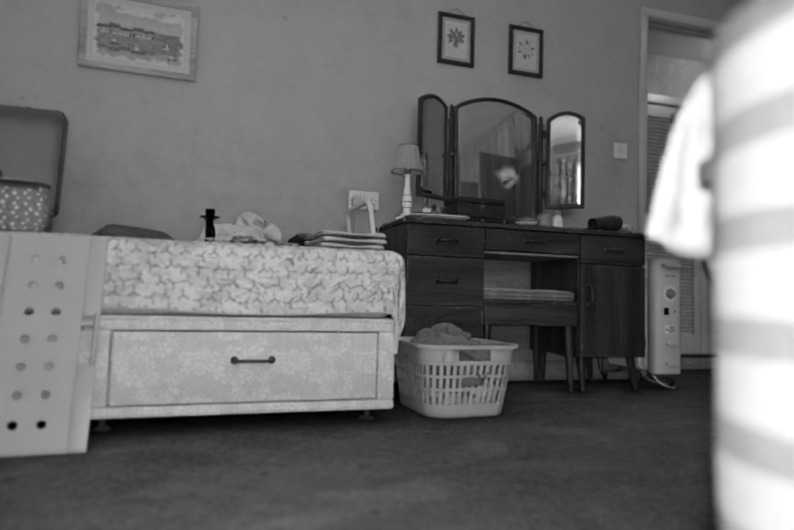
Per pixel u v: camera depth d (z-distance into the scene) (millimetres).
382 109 2959
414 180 2992
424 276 2494
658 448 1733
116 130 2584
